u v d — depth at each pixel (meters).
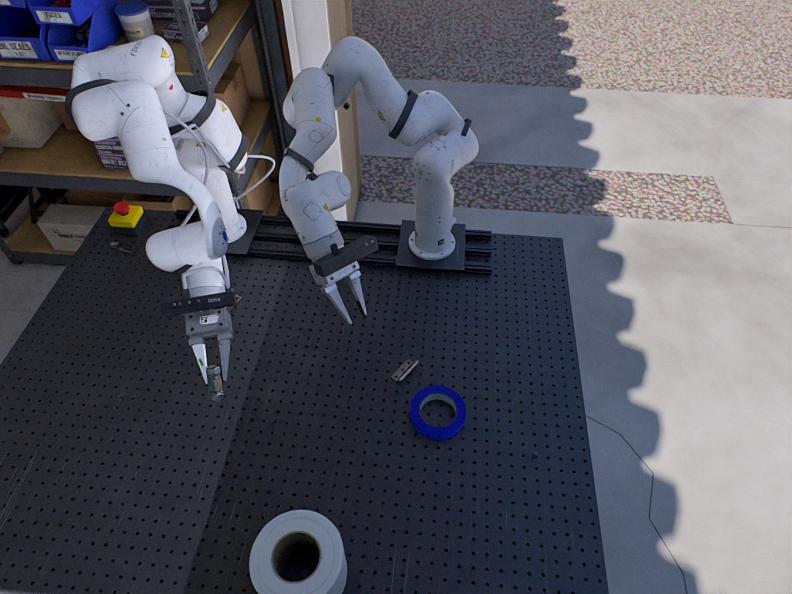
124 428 1.174
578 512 1.066
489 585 0.983
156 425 1.179
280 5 2.237
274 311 1.389
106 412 1.198
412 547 1.023
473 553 1.026
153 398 1.221
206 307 0.988
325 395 1.229
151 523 1.048
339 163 2.355
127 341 1.325
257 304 1.396
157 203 2.368
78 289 1.425
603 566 1.004
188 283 1.051
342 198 1.073
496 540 1.032
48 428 1.173
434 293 1.423
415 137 1.268
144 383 1.246
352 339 1.328
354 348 1.311
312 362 1.285
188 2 1.664
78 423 1.181
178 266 1.011
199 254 0.993
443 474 1.114
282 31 2.048
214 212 0.996
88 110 0.935
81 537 1.031
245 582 0.984
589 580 0.989
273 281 1.447
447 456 1.138
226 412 1.200
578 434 1.172
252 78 2.491
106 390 1.234
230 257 1.502
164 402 1.215
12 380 1.249
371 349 1.309
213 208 0.996
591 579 0.990
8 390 1.232
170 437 1.162
